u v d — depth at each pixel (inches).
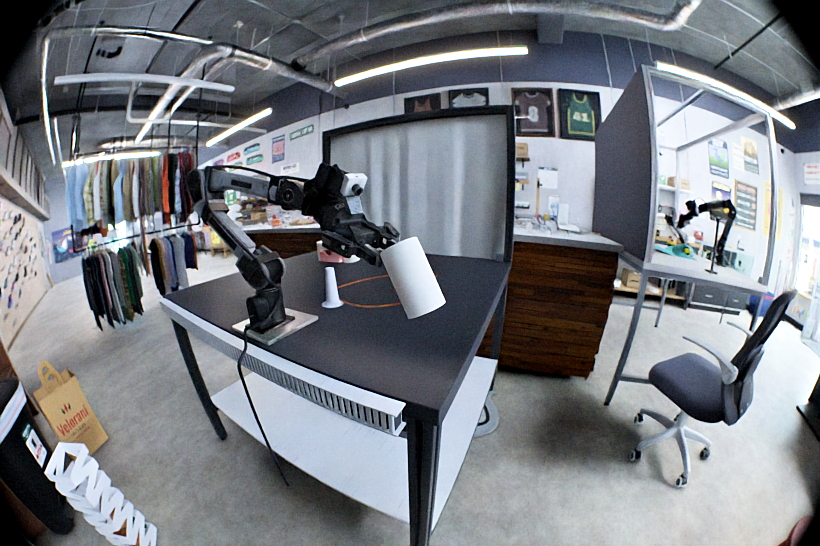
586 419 46.62
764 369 38.75
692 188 94.39
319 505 31.66
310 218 91.73
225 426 44.43
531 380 62.24
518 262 56.35
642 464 31.82
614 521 23.69
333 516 30.11
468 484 36.14
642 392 50.66
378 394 15.23
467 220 53.19
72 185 47.25
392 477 29.34
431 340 21.36
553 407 51.90
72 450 11.17
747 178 69.69
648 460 32.11
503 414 51.68
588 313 52.32
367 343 20.89
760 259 75.81
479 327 23.47
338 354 19.21
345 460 31.64
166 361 63.13
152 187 84.38
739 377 18.52
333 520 29.44
